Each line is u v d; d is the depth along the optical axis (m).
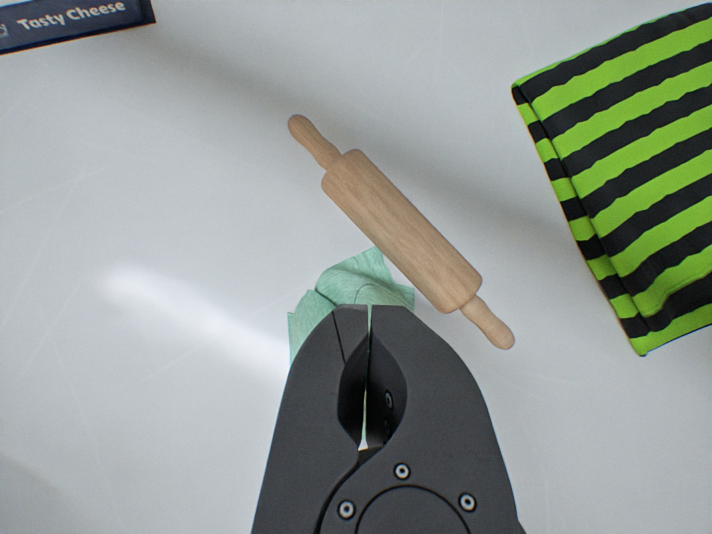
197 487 0.285
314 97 0.321
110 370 0.288
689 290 0.322
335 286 0.263
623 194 0.326
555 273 0.324
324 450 0.103
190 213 0.303
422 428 0.109
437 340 0.145
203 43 0.317
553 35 0.345
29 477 0.276
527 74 0.328
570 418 0.313
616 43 0.329
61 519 0.276
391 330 0.151
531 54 0.341
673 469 0.316
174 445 0.287
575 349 0.319
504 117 0.333
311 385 0.121
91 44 0.309
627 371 0.321
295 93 0.320
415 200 0.320
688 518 0.314
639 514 0.311
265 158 0.312
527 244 0.324
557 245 0.326
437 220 0.320
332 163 0.286
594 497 0.309
